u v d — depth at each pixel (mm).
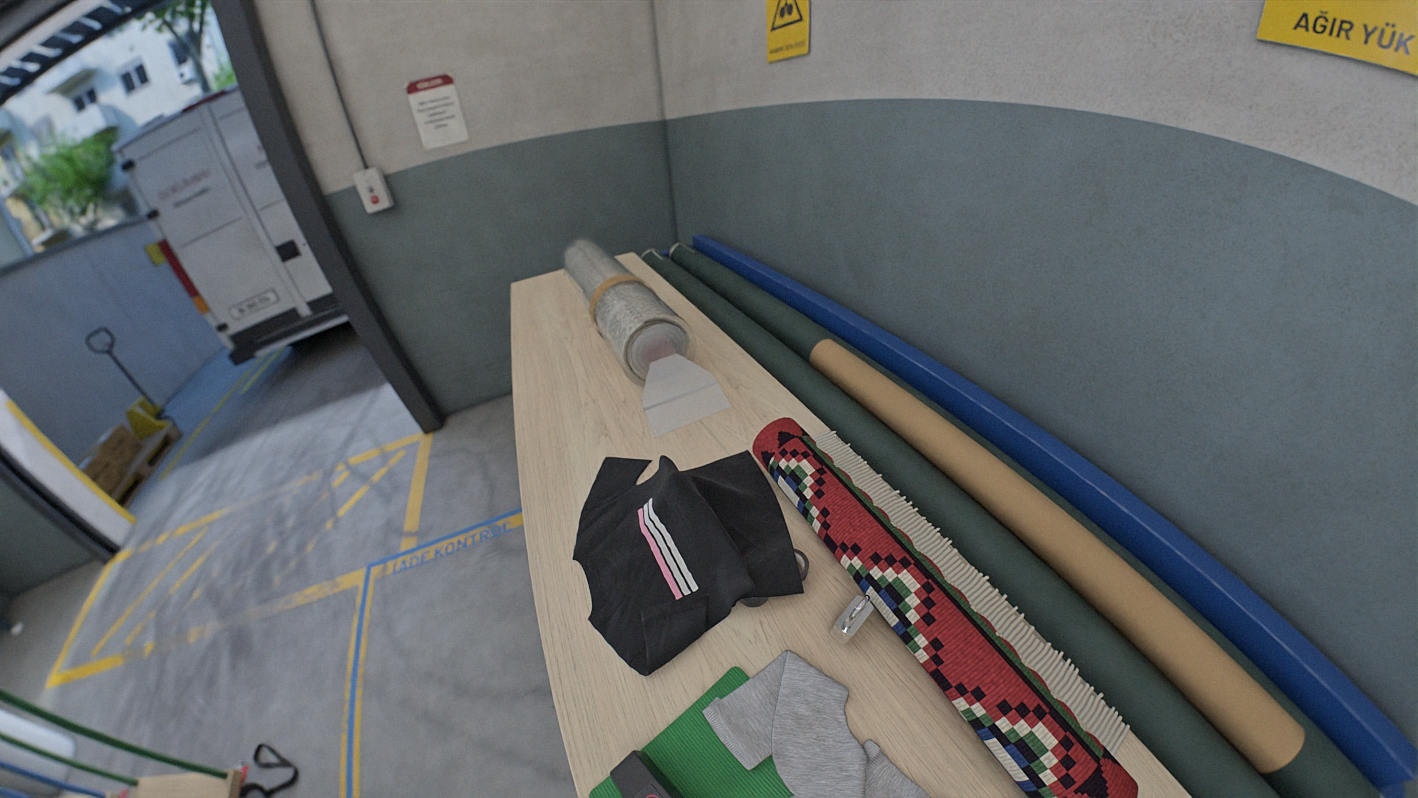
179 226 1647
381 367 1626
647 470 632
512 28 1199
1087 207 449
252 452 1879
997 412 658
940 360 831
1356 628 180
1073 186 455
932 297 793
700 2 1079
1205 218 310
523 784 768
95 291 1765
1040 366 614
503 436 1894
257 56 722
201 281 1940
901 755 302
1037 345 607
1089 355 523
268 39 756
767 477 606
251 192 1894
